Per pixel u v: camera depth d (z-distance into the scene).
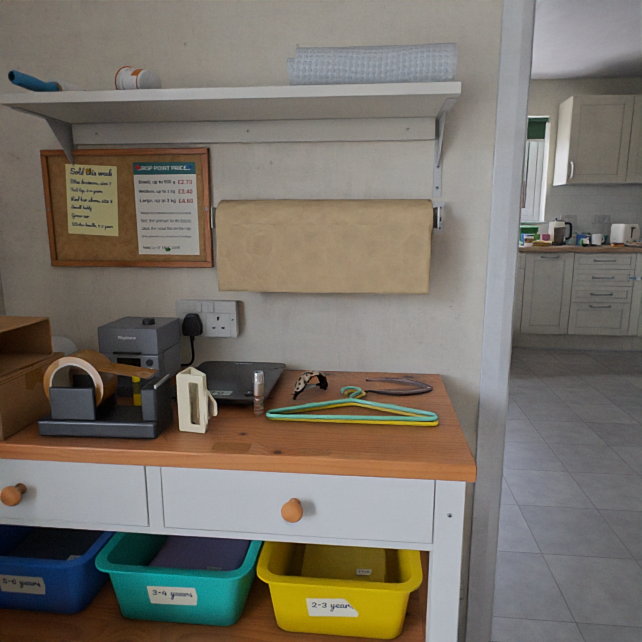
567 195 4.734
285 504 0.761
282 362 1.224
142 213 1.179
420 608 0.952
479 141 1.087
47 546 1.064
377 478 0.767
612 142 4.323
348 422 0.881
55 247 1.212
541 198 4.865
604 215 4.700
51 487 0.825
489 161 1.093
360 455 0.762
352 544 0.794
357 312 1.183
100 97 0.931
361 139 1.091
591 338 4.457
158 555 1.034
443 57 0.916
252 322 1.212
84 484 0.818
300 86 0.894
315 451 0.776
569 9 3.063
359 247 1.037
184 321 1.169
